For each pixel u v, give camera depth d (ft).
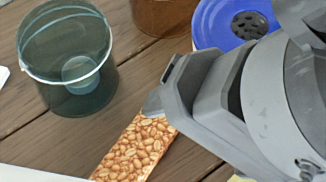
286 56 0.929
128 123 1.943
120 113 1.967
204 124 1.173
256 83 0.992
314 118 0.863
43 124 1.955
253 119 0.997
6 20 2.229
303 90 0.873
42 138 1.924
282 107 0.922
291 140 0.929
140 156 1.821
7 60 2.117
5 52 2.139
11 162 1.877
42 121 1.962
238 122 1.092
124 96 2.006
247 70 1.036
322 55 0.855
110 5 2.251
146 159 1.814
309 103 0.864
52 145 1.907
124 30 2.176
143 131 1.872
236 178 1.741
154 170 1.840
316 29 0.845
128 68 2.074
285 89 0.916
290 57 0.917
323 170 0.956
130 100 1.996
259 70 0.995
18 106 2.000
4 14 2.247
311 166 0.940
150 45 2.143
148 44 2.137
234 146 1.196
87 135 1.923
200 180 1.827
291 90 0.899
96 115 1.966
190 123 1.180
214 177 1.818
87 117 1.963
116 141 1.906
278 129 0.944
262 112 0.971
